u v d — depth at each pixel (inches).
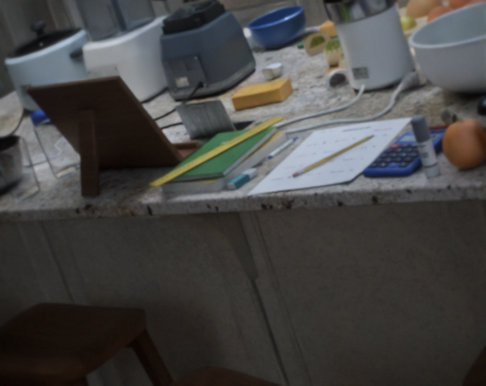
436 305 94.20
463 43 85.11
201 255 107.33
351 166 83.71
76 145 103.16
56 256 119.58
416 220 91.73
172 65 115.04
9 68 131.56
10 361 102.34
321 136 92.11
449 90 89.57
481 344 93.40
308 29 127.32
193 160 92.77
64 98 98.08
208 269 107.59
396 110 92.10
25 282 124.70
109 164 102.92
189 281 109.77
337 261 98.25
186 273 109.53
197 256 107.69
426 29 93.07
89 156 97.28
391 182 78.58
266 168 89.66
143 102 121.26
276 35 121.57
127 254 113.17
